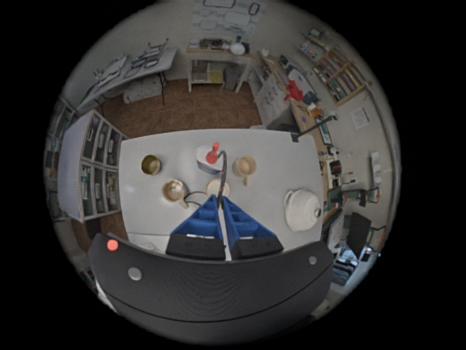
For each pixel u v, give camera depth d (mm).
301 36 444
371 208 300
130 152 426
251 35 729
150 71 704
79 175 335
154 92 1330
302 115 841
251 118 1647
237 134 541
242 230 74
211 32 687
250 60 991
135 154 431
